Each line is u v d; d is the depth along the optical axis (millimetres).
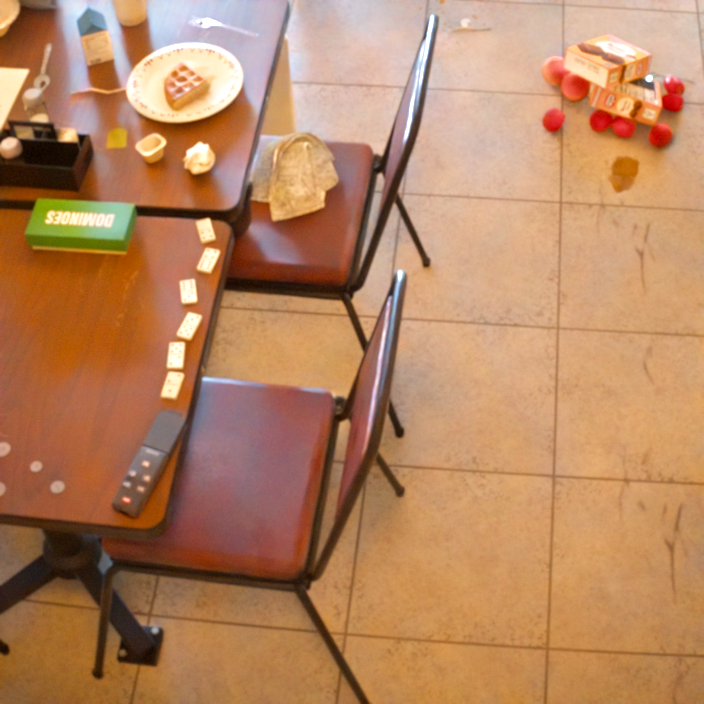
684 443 2800
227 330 3033
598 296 3079
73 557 2546
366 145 2777
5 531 2679
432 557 2632
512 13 3787
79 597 2577
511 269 3139
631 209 3263
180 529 2168
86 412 1987
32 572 2550
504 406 2877
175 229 2238
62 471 1916
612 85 3352
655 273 3122
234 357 2980
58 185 2295
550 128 3421
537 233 3214
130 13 2585
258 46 2557
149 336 2084
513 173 3353
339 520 2002
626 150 3402
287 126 3225
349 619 2543
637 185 3318
